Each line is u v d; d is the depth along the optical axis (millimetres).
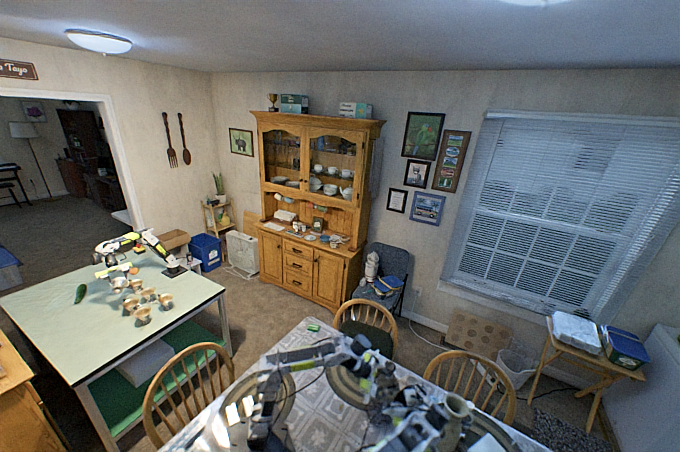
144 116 2728
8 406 1237
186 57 2191
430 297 2705
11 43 1895
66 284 1943
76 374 1325
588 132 1695
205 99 3246
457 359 2463
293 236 2814
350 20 1044
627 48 1167
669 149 1546
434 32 1123
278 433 1105
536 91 1783
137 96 2632
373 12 946
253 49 1704
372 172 2343
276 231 2906
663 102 1527
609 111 1645
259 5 951
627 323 1957
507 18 919
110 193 5106
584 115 1694
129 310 1689
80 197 5675
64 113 5085
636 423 1770
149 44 1764
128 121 2620
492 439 1167
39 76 2048
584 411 2085
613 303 1927
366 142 2189
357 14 975
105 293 1880
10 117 4890
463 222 2265
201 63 2475
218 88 3202
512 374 2152
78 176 5544
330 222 2981
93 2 1034
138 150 2760
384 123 2356
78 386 1315
